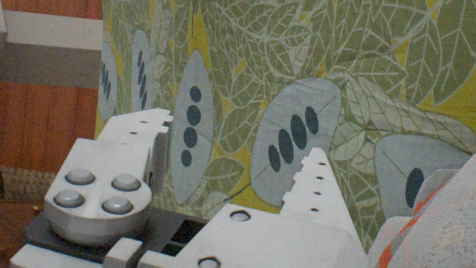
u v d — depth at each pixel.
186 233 0.197
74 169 0.193
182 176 0.494
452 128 0.302
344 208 0.217
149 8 0.583
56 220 0.180
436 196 0.235
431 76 0.312
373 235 0.334
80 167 0.197
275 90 0.412
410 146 0.321
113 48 0.679
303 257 0.180
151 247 0.184
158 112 0.265
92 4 2.842
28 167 3.253
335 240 0.187
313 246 0.184
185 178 0.490
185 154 0.494
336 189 0.228
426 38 0.314
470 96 0.294
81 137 2.807
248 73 0.435
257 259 0.177
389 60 0.335
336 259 0.180
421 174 0.314
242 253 0.178
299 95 0.392
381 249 0.259
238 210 0.195
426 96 0.315
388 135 0.333
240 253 0.178
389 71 0.335
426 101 0.315
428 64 0.314
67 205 0.180
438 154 0.308
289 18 0.402
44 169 3.091
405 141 0.324
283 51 0.406
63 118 2.969
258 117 0.425
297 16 0.397
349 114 0.357
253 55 0.430
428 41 0.313
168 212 0.198
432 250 0.219
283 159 0.400
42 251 0.179
